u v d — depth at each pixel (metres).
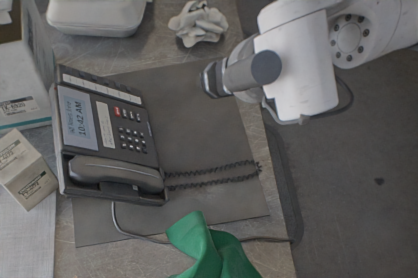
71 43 0.838
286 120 0.411
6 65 0.601
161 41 0.821
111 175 0.565
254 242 0.635
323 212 1.708
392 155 1.790
